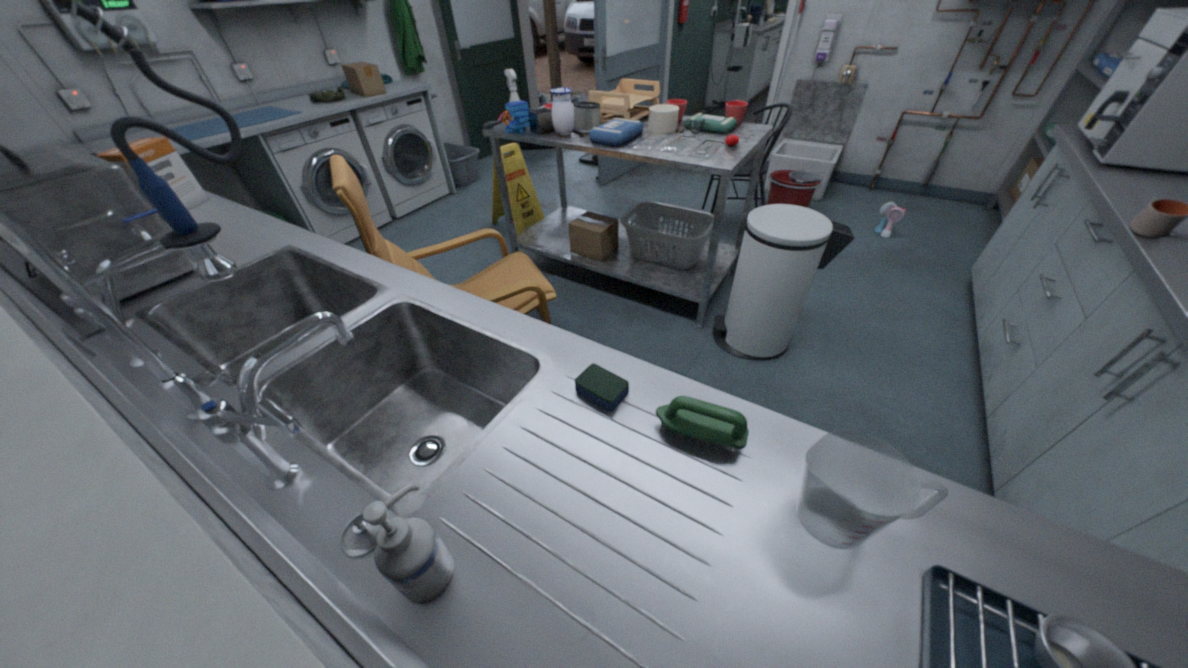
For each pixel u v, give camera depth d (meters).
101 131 2.360
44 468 0.324
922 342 2.179
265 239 1.370
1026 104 2.901
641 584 0.565
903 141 3.365
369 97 2.975
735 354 2.148
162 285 1.178
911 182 3.492
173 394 0.765
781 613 0.534
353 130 2.979
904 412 1.849
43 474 0.320
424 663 0.484
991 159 3.157
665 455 0.713
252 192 3.048
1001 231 2.261
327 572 0.540
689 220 2.494
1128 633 0.508
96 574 0.264
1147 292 1.133
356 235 3.248
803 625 0.524
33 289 1.185
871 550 0.587
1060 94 2.741
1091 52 2.579
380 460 1.000
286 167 2.701
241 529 0.368
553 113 2.034
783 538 0.604
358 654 0.296
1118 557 0.571
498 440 0.747
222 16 2.577
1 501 0.305
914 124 3.269
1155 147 1.483
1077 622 0.460
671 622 0.531
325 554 0.609
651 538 0.610
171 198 0.674
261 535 0.363
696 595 0.553
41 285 1.199
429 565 0.514
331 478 0.702
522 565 0.588
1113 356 1.164
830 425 1.810
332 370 0.991
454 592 0.565
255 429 0.632
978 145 3.149
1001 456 1.496
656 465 0.699
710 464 0.695
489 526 0.631
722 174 1.728
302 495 0.680
